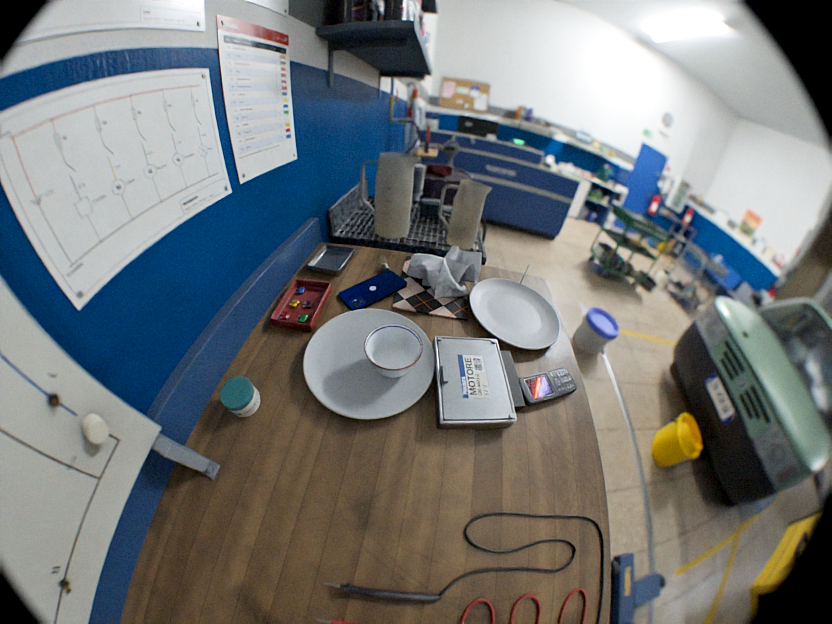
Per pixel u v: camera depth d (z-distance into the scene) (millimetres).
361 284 536
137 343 210
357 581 182
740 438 466
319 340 415
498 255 2469
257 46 232
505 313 498
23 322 52
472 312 480
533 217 2796
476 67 2814
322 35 351
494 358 392
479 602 161
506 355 399
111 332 171
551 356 429
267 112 337
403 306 500
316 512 238
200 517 201
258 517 221
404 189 1519
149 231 203
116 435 138
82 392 106
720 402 686
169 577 126
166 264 243
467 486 271
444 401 335
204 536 184
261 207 423
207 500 220
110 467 122
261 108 318
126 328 192
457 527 233
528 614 139
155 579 115
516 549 203
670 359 1517
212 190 289
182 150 210
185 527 184
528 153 2246
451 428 326
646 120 2356
